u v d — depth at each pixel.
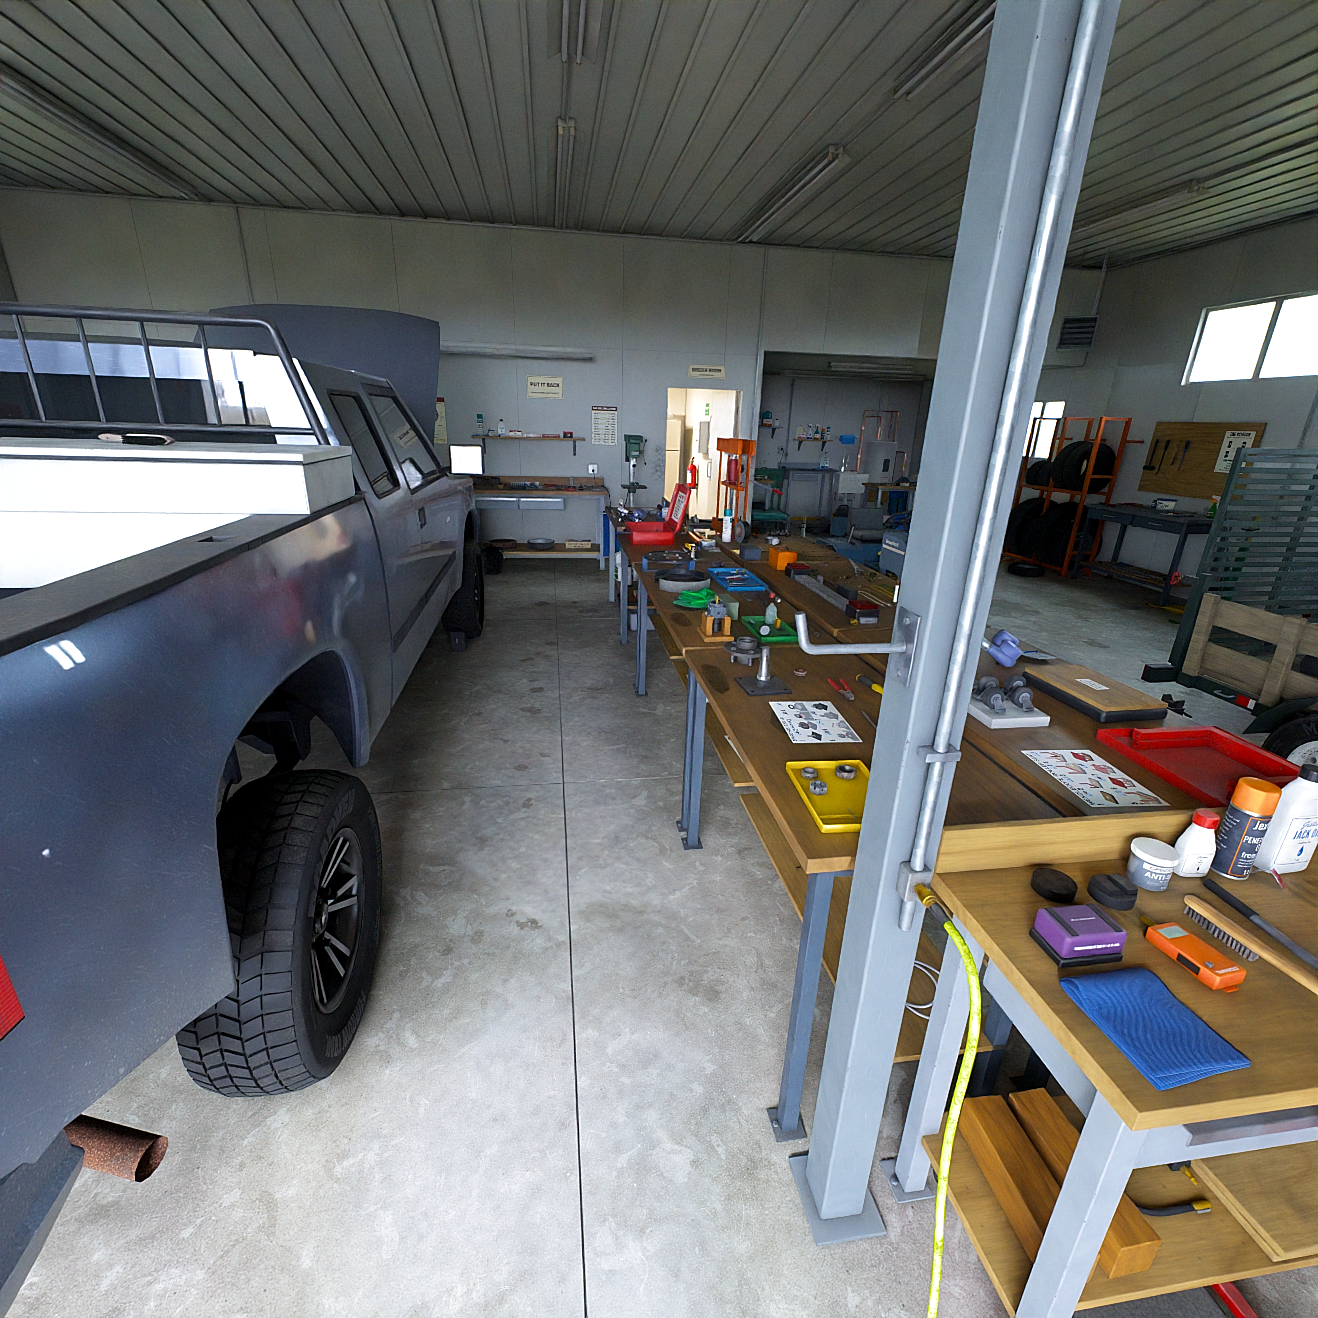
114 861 0.935
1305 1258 1.281
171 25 3.561
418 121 4.620
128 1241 1.417
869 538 6.800
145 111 4.620
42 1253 1.394
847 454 12.152
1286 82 3.792
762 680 2.172
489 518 8.025
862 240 7.232
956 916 1.241
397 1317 1.310
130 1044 0.979
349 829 1.867
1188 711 4.287
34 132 5.058
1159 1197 1.373
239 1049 1.403
